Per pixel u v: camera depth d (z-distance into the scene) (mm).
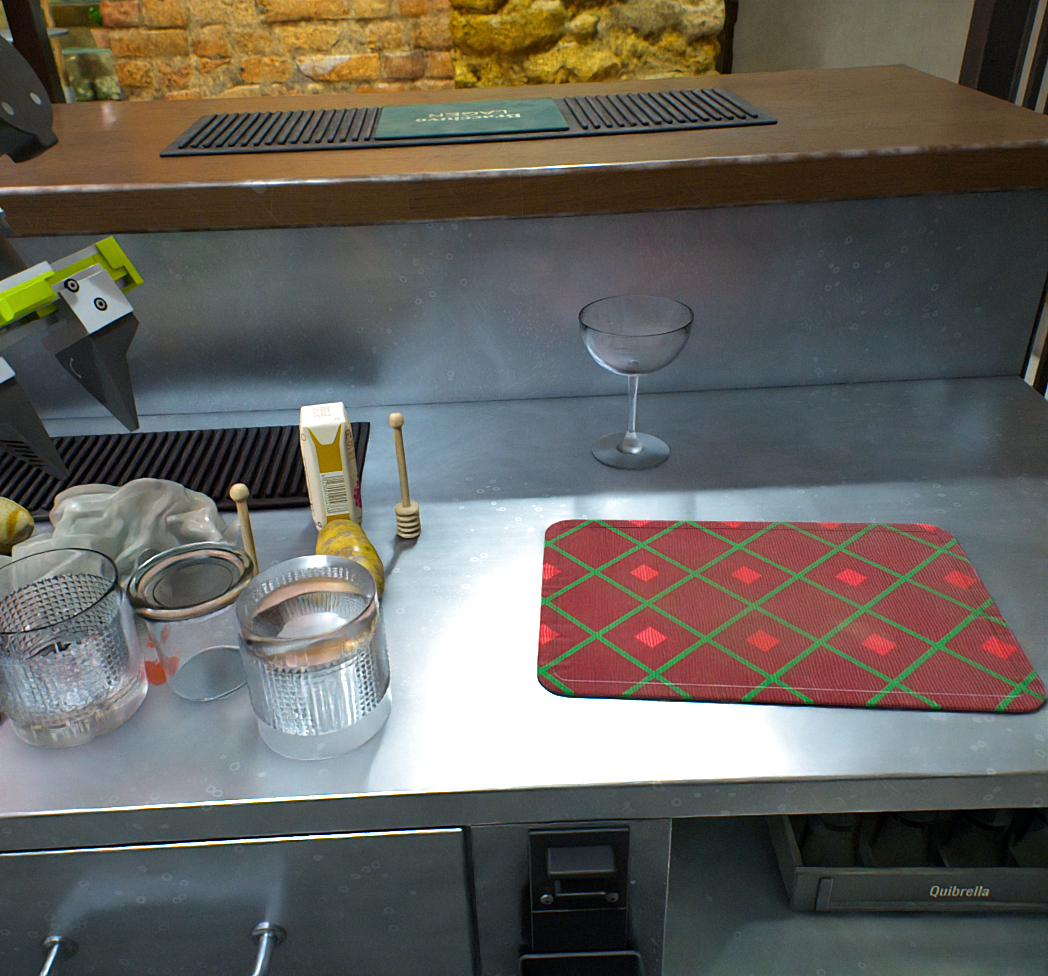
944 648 635
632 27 2355
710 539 752
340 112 1066
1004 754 561
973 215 904
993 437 880
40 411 990
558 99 1104
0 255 516
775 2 3367
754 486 824
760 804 560
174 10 2602
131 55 2659
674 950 744
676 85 1170
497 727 592
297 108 1143
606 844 572
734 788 553
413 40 2651
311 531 791
